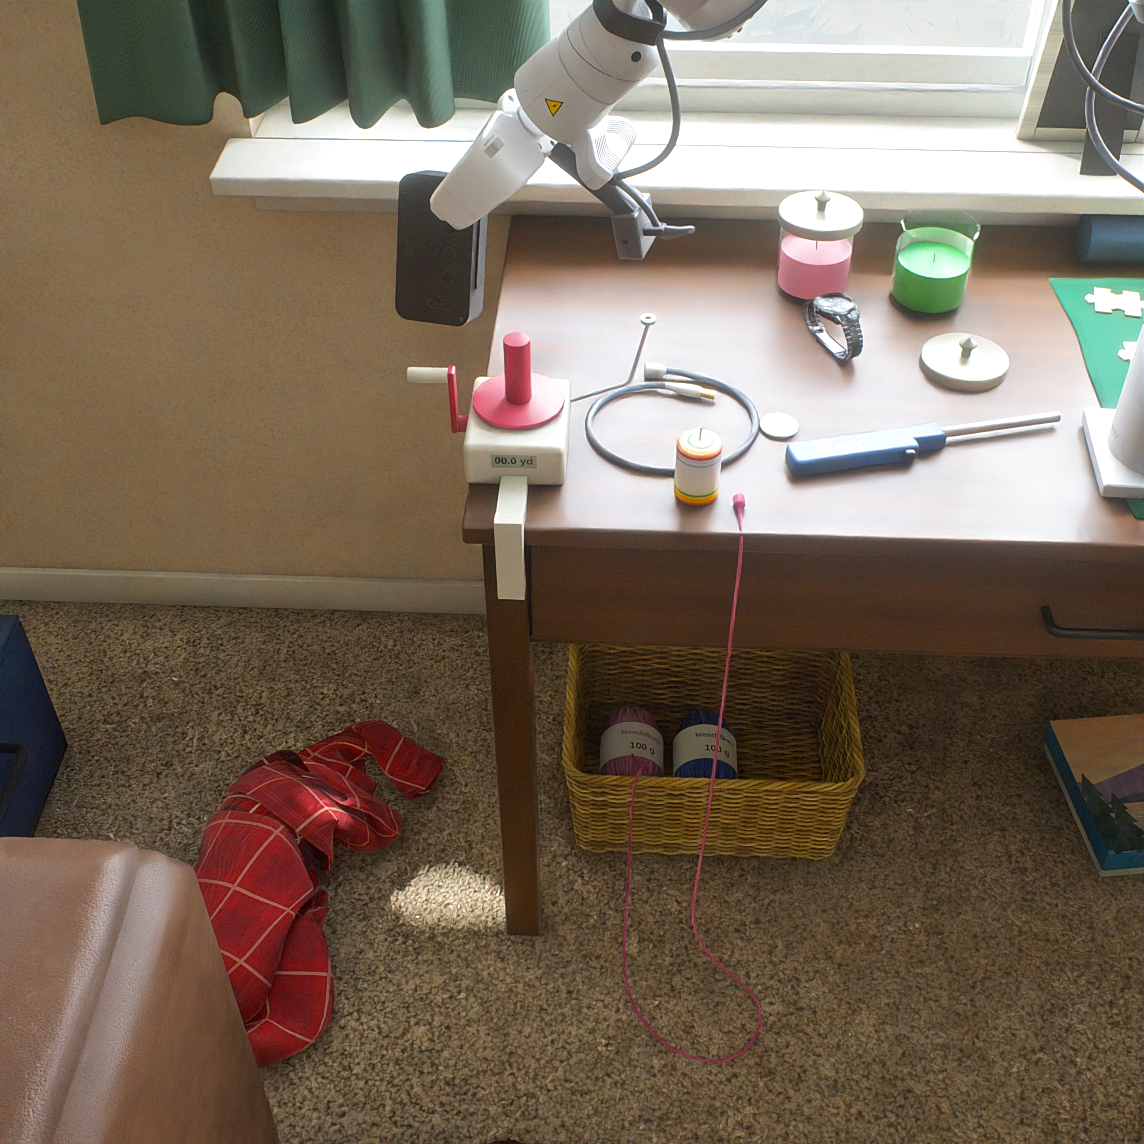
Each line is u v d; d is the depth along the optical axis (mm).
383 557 2023
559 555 1247
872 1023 1587
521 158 1121
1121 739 1828
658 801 1665
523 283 1509
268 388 1828
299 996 1571
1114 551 1198
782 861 1750
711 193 1502
